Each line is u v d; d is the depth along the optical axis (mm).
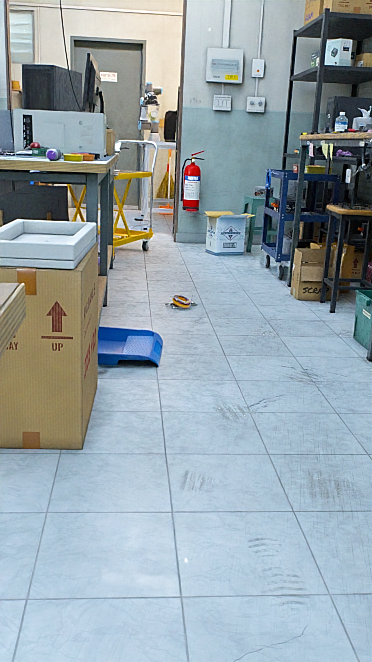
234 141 5533
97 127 2686
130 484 1649
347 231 4426
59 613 1189
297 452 1865
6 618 1171
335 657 1116
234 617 1199
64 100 3809
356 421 2098
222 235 5120
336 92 5479
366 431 2026
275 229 5539
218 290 3909
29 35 7645
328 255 3626
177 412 2104
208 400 2215
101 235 3288
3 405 1767
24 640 1122
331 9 4460
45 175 2175
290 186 5445
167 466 1749
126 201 8357
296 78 5146
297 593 1272
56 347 1724
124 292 3745
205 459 1798
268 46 5328
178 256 5029
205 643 1134
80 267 1706
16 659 1080
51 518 1485
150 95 6283
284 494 1635
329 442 1938
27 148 2597
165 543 1412
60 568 1314
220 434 1958
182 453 1827
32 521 1470
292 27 5300
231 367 2557
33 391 1759
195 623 1180
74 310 1696
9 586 1254
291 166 5634
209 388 2325
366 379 2491
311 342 2938
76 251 1691
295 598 1258
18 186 2827
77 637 1134
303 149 3846
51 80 3644
